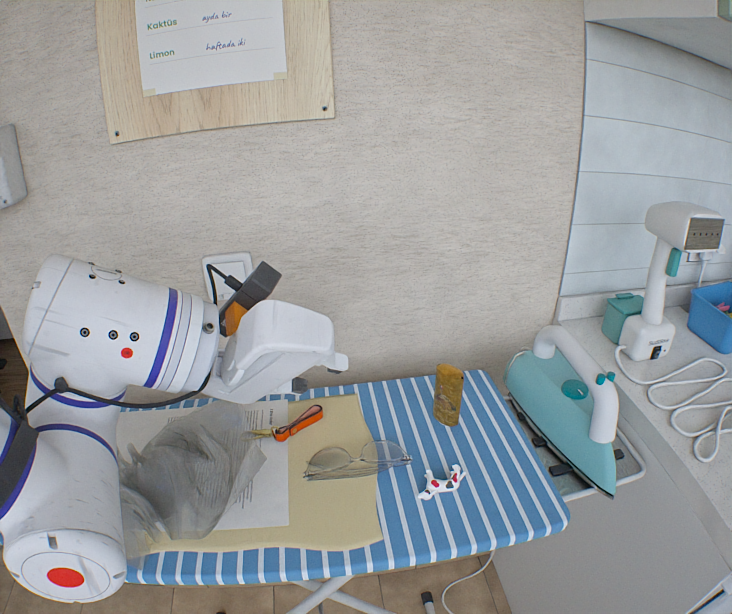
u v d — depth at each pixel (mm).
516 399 684
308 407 671
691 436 513
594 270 791
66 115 547
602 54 587
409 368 856
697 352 695
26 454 248
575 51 591
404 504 506
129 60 519
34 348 312
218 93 565
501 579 1166
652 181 710
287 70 562
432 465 559
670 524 488
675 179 713
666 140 671
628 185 710
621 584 586
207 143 607
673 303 851
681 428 535
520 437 591
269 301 391
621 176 700
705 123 656
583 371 546
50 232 631
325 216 687
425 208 700
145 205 638
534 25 567
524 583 1001
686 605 405
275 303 390
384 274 749
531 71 605
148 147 596
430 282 768
